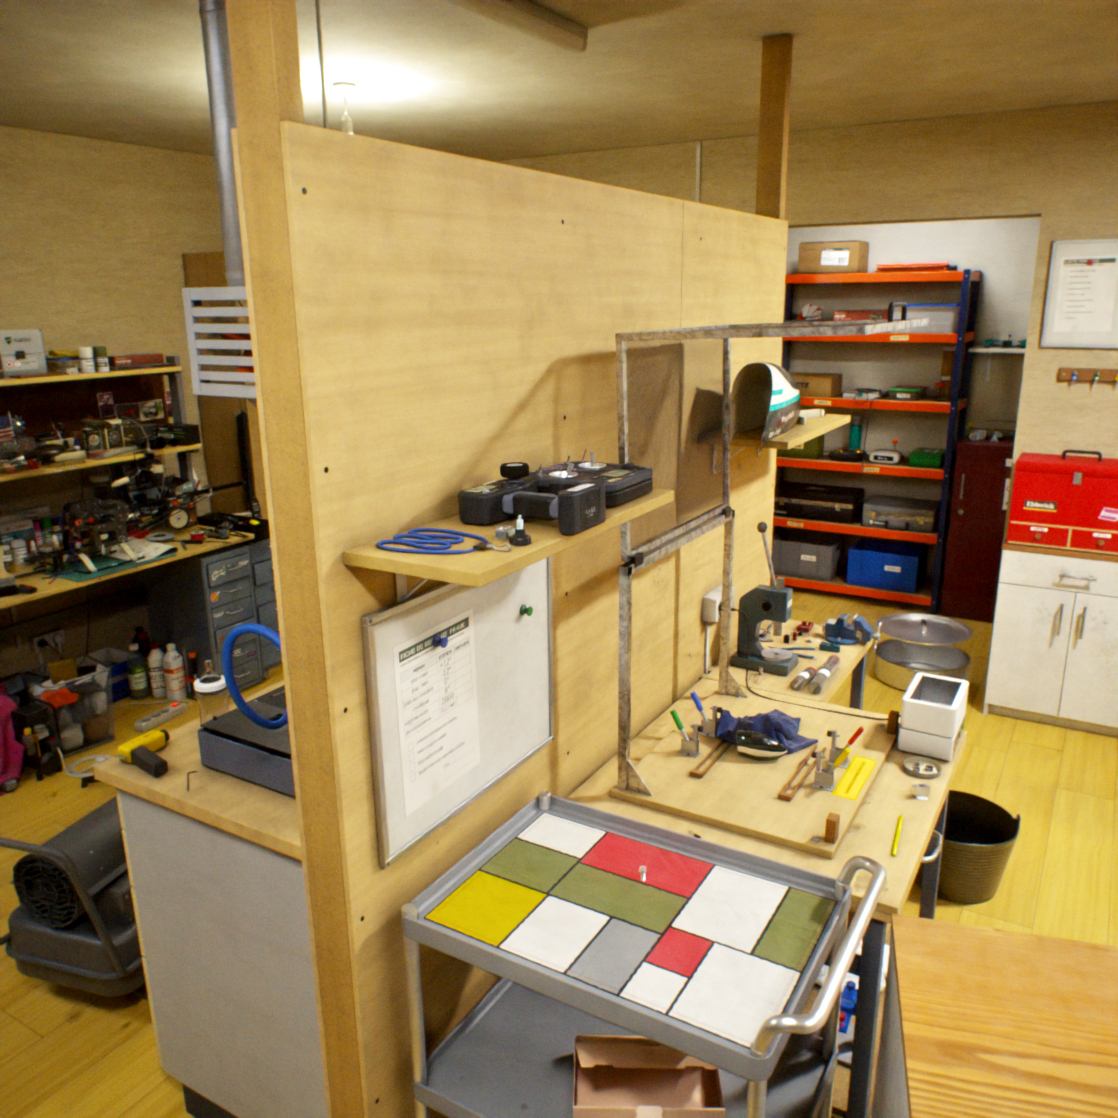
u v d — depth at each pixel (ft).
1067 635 12.685
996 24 8.457
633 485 5.373
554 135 14.051
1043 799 11.271
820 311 17.972
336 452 4.292
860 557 18.392
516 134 13.929
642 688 7.631
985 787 11.562
